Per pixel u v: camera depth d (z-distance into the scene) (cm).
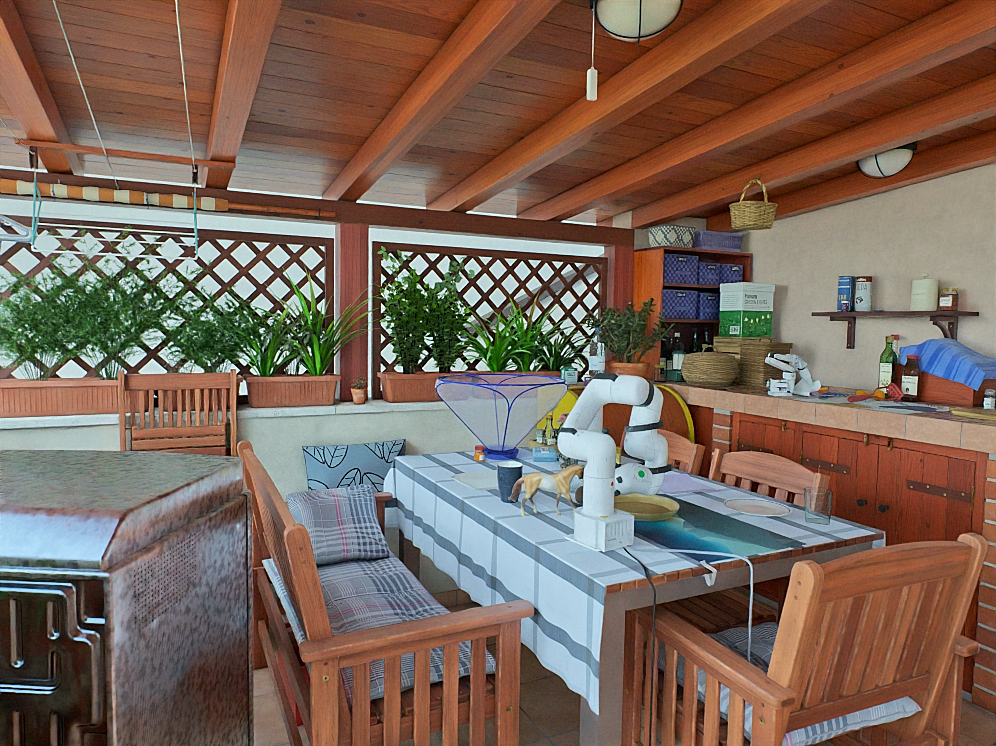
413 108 233.3
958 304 318.6
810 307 392.3
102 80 227.0
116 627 122.7
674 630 154.9
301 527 144.2
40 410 274.2
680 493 224.4
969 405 286.3
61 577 121.5
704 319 418.2
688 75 206.2
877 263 354.8
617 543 167.3
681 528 184.7
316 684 145.0
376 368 355.4
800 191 382.2
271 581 252.1
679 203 382.8
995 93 236.0
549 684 248.1
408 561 273.4
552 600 162.6
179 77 226.0
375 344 354.3
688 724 154.6
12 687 125.2
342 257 339.4
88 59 212.2
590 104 244.4
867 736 219.5
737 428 338.2
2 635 123.9
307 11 187.5
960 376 288.7
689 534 179.5
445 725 160.5
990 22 181.3
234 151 265.4
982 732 222.7
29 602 123.1
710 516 196.9
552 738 215.7
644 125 279.3
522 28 176.1
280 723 221.4
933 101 255.2
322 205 333.2
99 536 123.9
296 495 252.1
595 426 273.9
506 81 234.7
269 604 219.9
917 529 257.1
